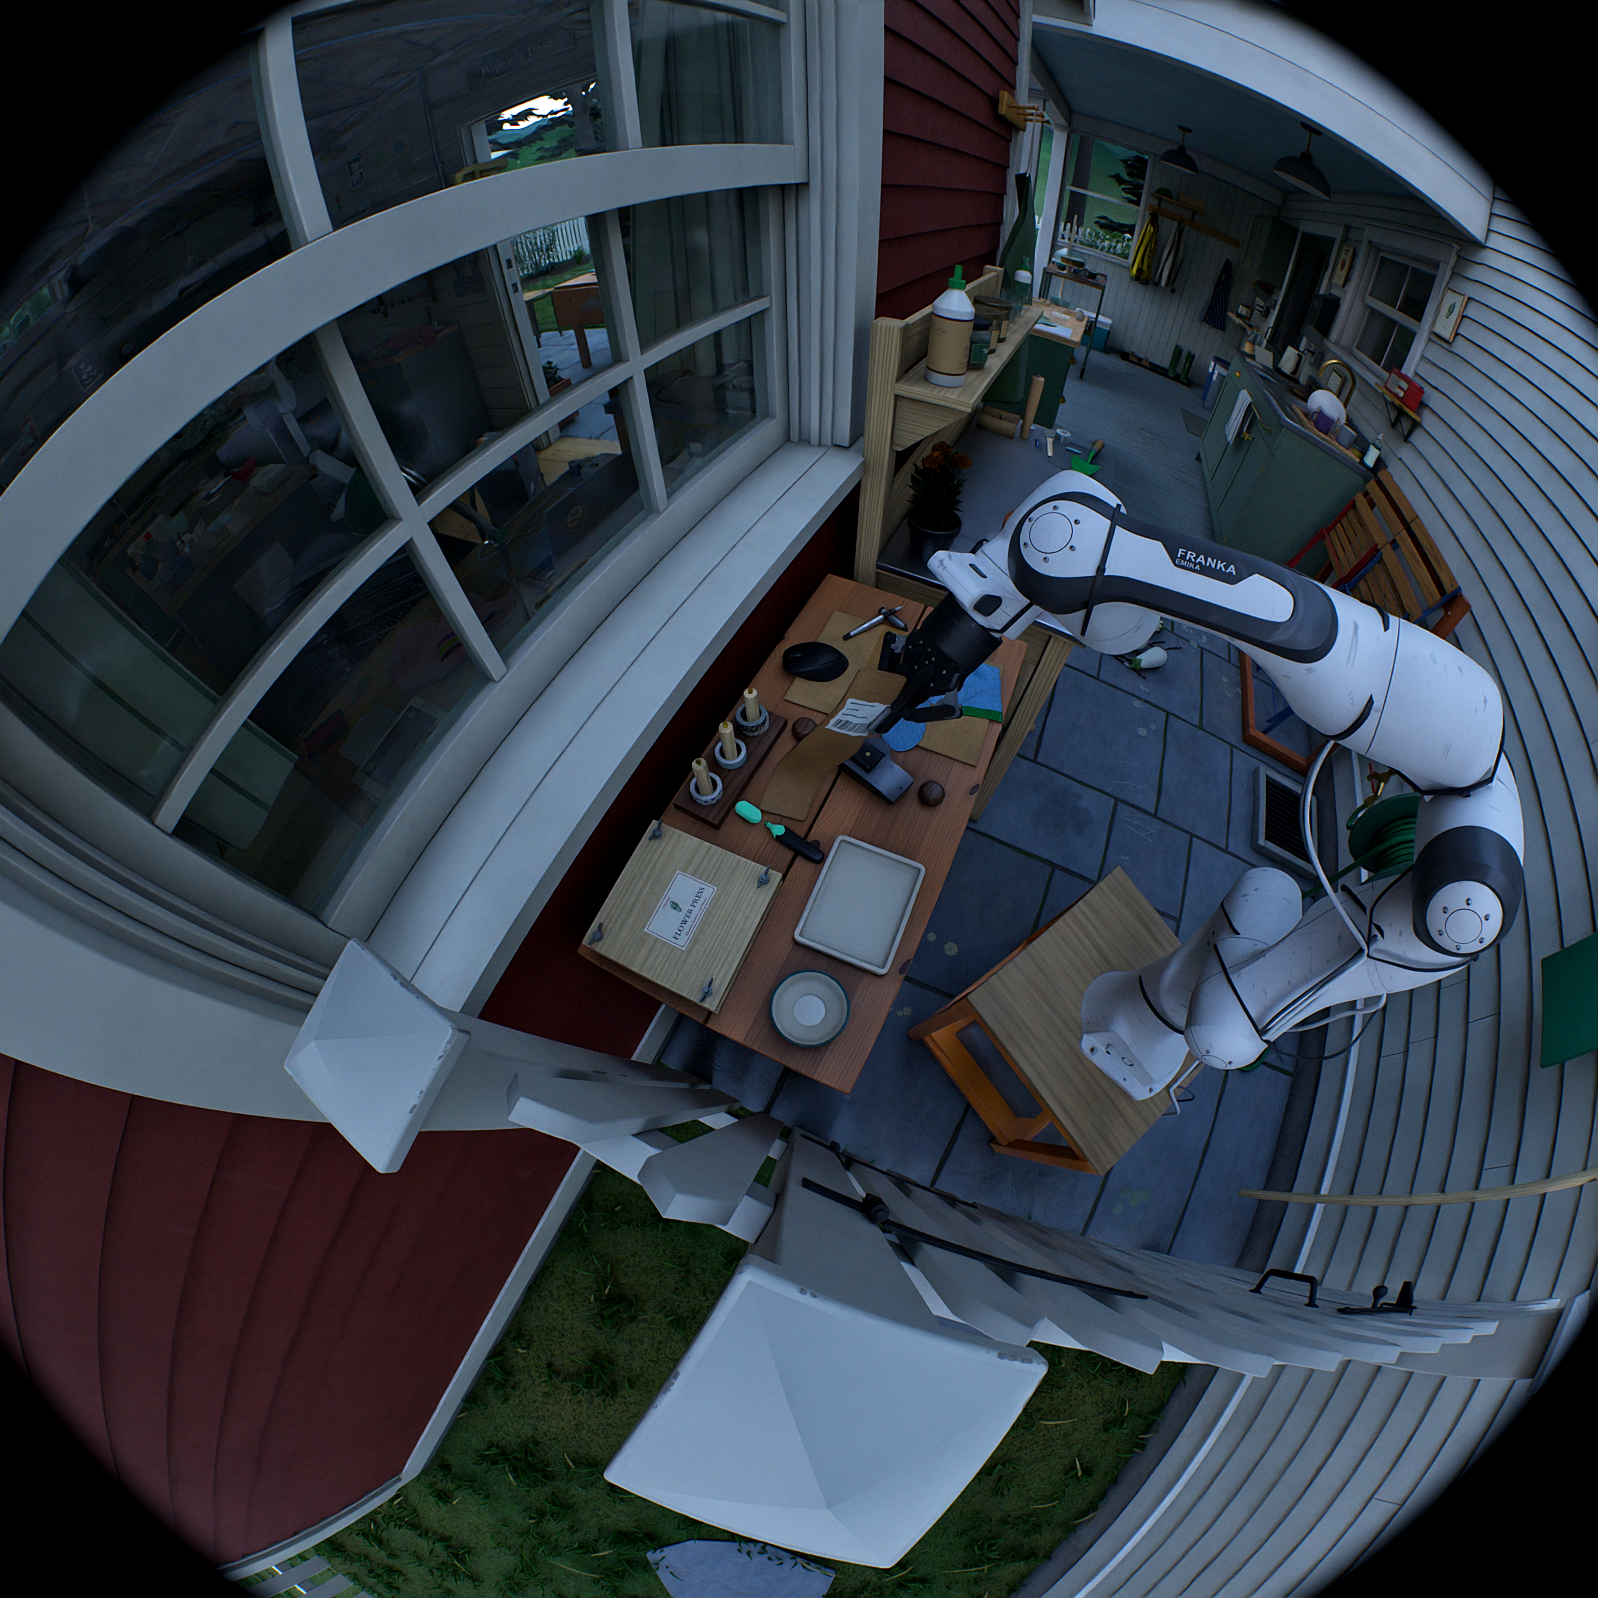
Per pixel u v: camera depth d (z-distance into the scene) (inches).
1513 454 17.25
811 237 20.43
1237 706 70.70
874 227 20.87
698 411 42.48
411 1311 21.71
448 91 28.74
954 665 22.12
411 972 18.14
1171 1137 45.60
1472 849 7.54
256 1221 11.03
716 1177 13.76
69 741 7.75
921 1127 48.61
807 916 27.49
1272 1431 15.48
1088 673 73.17
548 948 26.69
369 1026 9.83
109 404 3.39
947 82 16.40
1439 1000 28.51
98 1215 4.59
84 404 2.79
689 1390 5.18
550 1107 11.91
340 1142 15.40
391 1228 19.41
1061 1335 12.93
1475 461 25.30
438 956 18.64
